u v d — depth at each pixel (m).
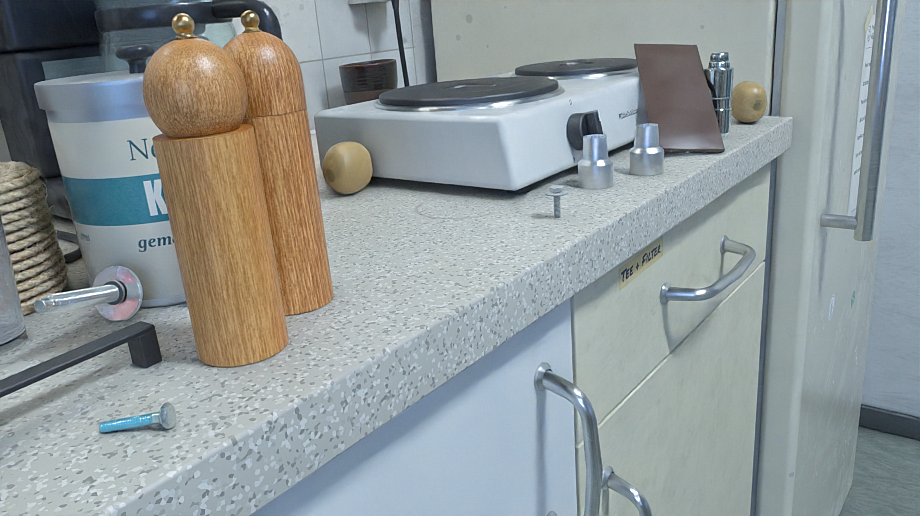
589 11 1.028
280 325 0.367
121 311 0.422
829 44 0.868
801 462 1.085
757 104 0.848
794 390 1.013
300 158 0.393
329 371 0.343
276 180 0.387
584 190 0.628
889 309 1.723
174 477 0.274
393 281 0.452
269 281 0.356
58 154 0.429
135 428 0.307
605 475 0.633
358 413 0.349
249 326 0.351
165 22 0.577
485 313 0.423
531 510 0.542
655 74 0.784
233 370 0.352
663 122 0.742
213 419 0.309
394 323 0.390
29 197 0.442
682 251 0.713
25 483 0.275
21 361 0.382
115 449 0.293
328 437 0.336
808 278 0.960
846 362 1.281
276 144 0.382
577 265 0.504
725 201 0.794
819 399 1.129
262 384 0.336
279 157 0.385
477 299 0.415
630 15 0.994
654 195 0.595
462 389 0.450
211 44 0.326
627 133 0.757
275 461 0.312
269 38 0.378
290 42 1.012
